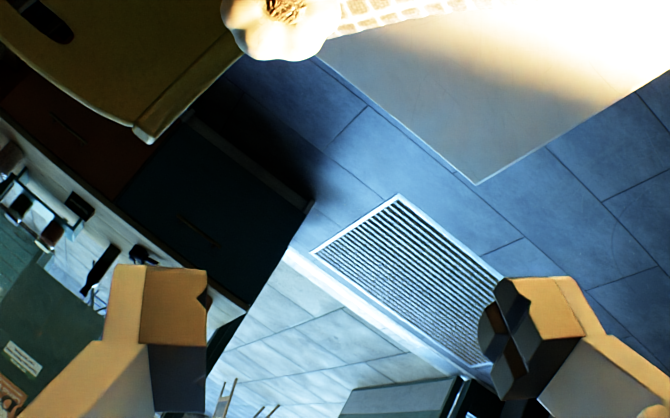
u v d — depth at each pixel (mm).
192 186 1776
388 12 235
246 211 1831
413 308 2245
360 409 3169
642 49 246
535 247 1603
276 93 1629
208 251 1727
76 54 514
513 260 1702
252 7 212
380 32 326
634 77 261
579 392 87
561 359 89
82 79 509
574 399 89
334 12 221
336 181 1828
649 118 1076
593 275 1564
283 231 1865
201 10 562
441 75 330
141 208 1675
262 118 1754
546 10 261
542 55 283
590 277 1578
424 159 1550
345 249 2132
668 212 1235
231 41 552
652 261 1390
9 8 492
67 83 504
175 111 522
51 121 1625
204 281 81
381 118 1507
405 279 2095
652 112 1061
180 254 1688
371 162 1670
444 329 2262
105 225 1767
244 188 1856
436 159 1527
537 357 87
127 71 523
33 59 497
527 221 1535
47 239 1773
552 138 324
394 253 1990
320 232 2129
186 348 72
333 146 1697
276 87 1608
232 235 1781
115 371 64
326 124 1633
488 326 102
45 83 1653
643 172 1193
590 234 1444
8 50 1576
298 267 2452
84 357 65
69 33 1809
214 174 1825
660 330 1592
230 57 552
